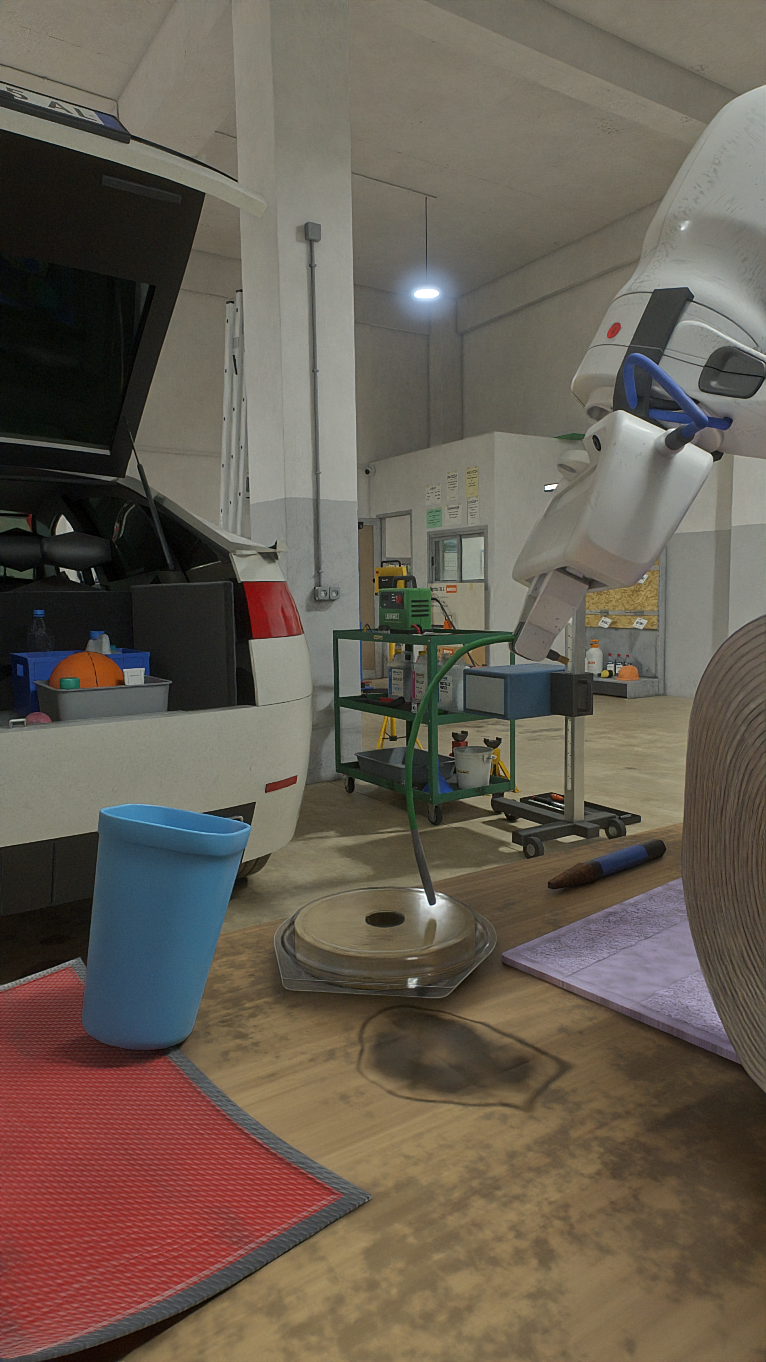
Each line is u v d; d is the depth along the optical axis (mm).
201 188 2012
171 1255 272
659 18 5794
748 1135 330
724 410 424
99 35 5878
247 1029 411
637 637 9010
